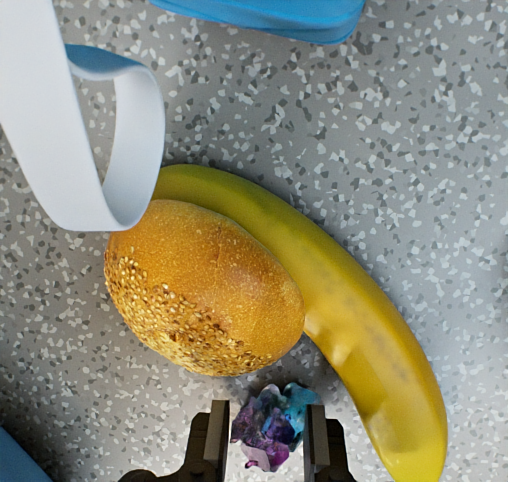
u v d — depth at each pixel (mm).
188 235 190
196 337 204
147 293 200
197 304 195
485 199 235
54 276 263
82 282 263
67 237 257
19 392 284
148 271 196
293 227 219
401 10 216
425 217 239
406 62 222
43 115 73
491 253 241
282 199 242
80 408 284
